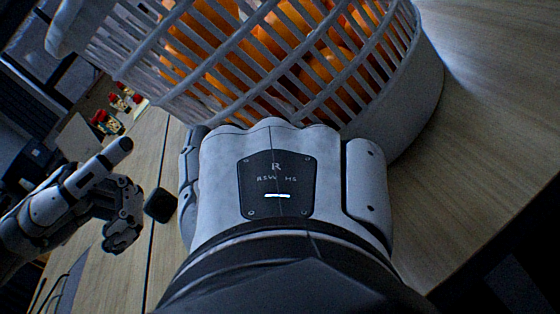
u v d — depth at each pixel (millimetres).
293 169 148
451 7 445
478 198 265
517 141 269
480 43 366
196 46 275
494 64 334
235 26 259
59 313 806
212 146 166
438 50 411
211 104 304
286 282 59
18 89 4258
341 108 321
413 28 333
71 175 294
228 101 299
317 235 82
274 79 283
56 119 4504
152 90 311
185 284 70
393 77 315
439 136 331
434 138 334
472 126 310
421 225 287
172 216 660
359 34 290
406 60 319
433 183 304
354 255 76
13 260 299
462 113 328
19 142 4368
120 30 419
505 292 479
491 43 354
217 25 272
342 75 294
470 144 300
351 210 132
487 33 367
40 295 1063
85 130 1363
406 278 267
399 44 315
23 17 3963
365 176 148
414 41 328
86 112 4251
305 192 137
